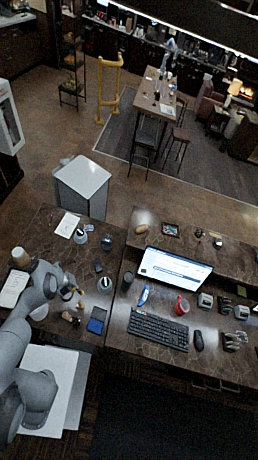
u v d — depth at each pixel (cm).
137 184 328.9
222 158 455.4
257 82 626.1
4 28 371.9
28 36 441.3
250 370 117.1
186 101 431.8
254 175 445.0
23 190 264.9
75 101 444.3
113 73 606.9
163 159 392.6
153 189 331.4
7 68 401.1
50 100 420.2
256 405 185.0
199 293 138.6
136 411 161.5
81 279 134.3
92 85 517.3
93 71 576.5
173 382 179.7
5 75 400.0
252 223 342.4
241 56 609.2
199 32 44.8
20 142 227.8
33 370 104.1
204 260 131.5
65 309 121.2
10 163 246.6
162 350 111.9
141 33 588.8
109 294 133.0
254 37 43.6
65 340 133.5
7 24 374.1
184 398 174.3
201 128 525.6
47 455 137.2
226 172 422.6
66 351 112.2
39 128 353.5
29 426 91.6
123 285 117.6
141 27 603.6
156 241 131.1
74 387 160.4
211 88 487.9
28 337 59.6
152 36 590.5
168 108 312.3
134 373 176.6
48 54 502.4
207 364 113.3
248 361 119.8
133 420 157.9
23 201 254.7
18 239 223.3
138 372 177.8
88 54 644.9
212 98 548.8
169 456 151.0
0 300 115.1
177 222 146.1
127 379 172.4
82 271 137.7
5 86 186.0
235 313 134.9
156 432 157.1
